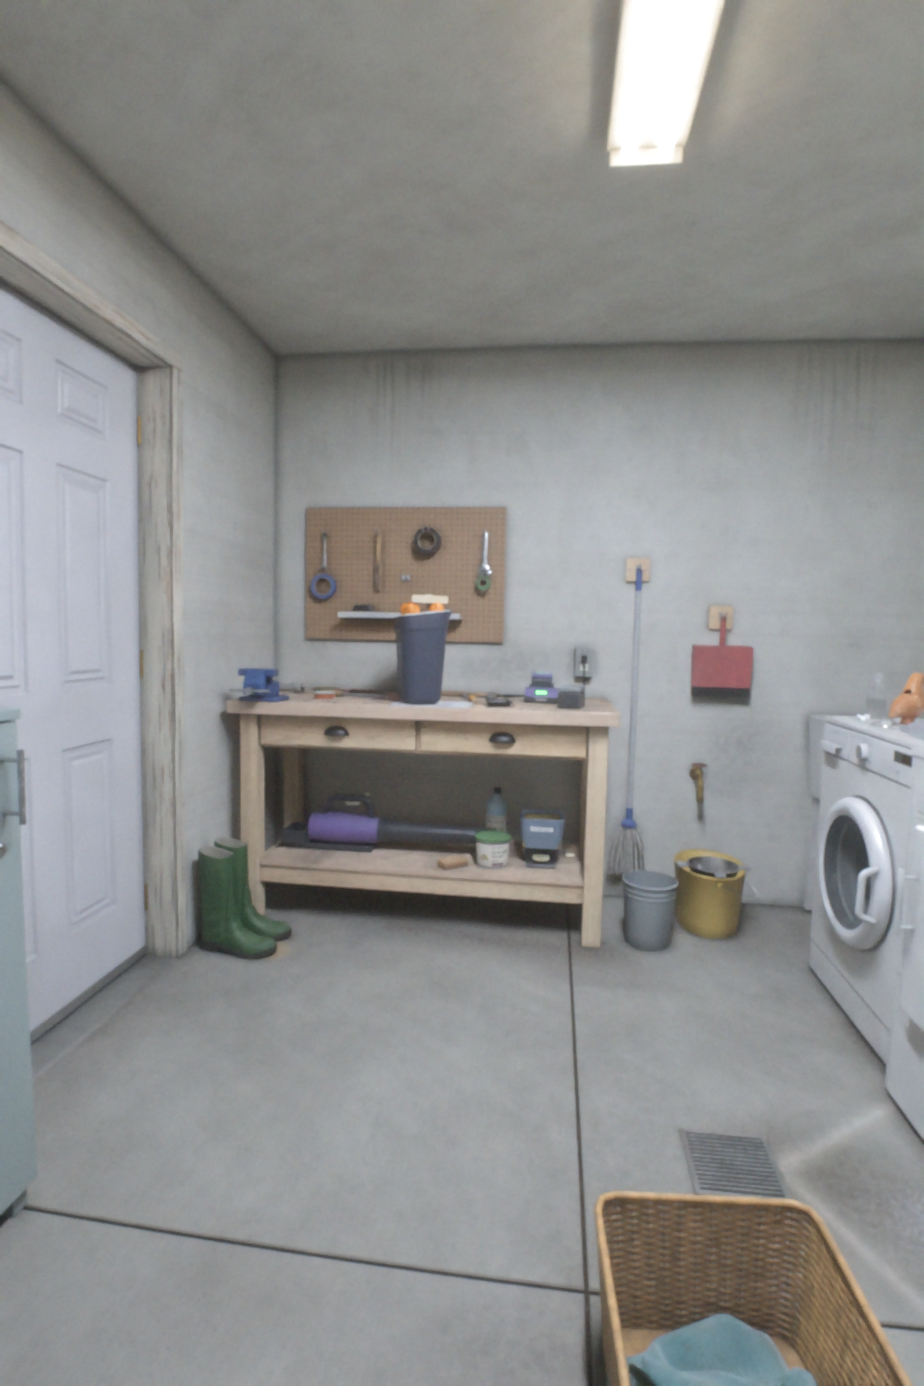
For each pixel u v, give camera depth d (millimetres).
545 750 2581
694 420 2940
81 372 2017
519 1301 1190
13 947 1289
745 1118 1671
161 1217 1346
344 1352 1094
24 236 1633
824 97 1549
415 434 3099
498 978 2354
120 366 2199
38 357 1844
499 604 3083
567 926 2808
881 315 2608
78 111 1638
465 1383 1050
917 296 2451
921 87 1504
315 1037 1983
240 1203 1388
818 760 2828
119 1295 1177
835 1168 1507
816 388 2866
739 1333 1092
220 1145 1548
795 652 2956
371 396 3112
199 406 2490
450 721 2620
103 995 2166
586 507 3026
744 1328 1099
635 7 1299
